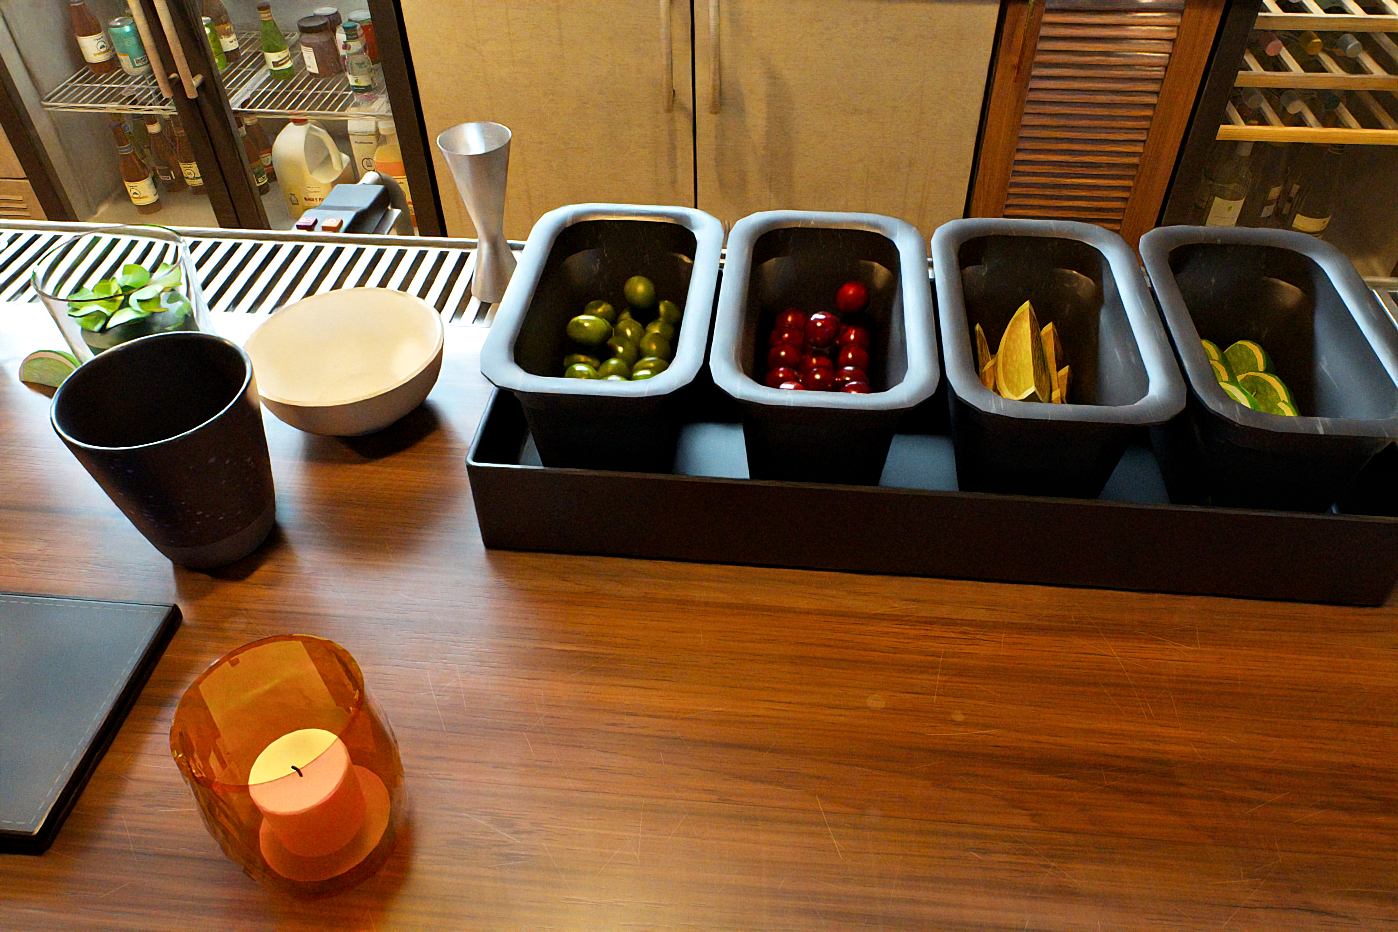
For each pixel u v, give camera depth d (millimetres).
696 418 619
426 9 2127
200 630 512
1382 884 412
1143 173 2211
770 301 613
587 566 540
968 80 2115
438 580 534
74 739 453
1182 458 531
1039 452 494
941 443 600
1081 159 2207
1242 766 450
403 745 463
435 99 2257
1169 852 422
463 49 2176
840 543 520
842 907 408
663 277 619
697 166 2303
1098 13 2013
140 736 469
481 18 2128
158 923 407
